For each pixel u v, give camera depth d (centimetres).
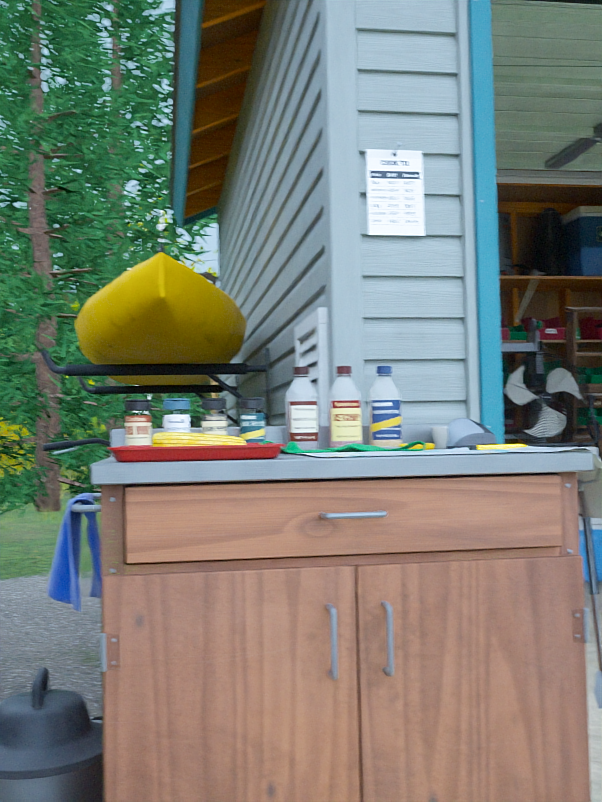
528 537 153.3
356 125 213.9
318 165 231.3
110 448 143.7
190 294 271.6
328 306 215.5
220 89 450.0
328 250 214.9
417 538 150.3
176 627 143.7
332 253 211.6
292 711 145.9
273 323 329.4
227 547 145.5
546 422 560.5
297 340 251.8
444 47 219.4
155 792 142.0
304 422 194.7
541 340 619.8
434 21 219.3
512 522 152.9
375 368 213.8
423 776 148.6
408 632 149.4
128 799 141.3
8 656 386.1
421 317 215.6
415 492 150.6
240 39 395.2
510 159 457.5
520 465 151.5
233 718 144.4
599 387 617.2
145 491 143.9
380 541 149.3
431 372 215.3
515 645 152.0
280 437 201.8
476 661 150.9
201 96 448.3
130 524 143.3
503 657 151.6
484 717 150.7
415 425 206.6
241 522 146.0
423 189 216.9
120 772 141.3
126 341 292.2
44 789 168.6
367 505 149.3
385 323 215.1
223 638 144.7
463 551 153.5
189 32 347.7
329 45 213.7
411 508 150.4
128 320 277.0
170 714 142.9
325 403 215.6
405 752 148.4
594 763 248.8
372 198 214.4
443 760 149.3
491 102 218.0
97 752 175.7
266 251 348.2
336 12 214.4
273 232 325.9
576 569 154.3
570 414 605.6
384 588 149.1
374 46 216.7
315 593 147.3
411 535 150.2
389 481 150.0
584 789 152.7
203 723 143.6
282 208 307.7
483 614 151.4
